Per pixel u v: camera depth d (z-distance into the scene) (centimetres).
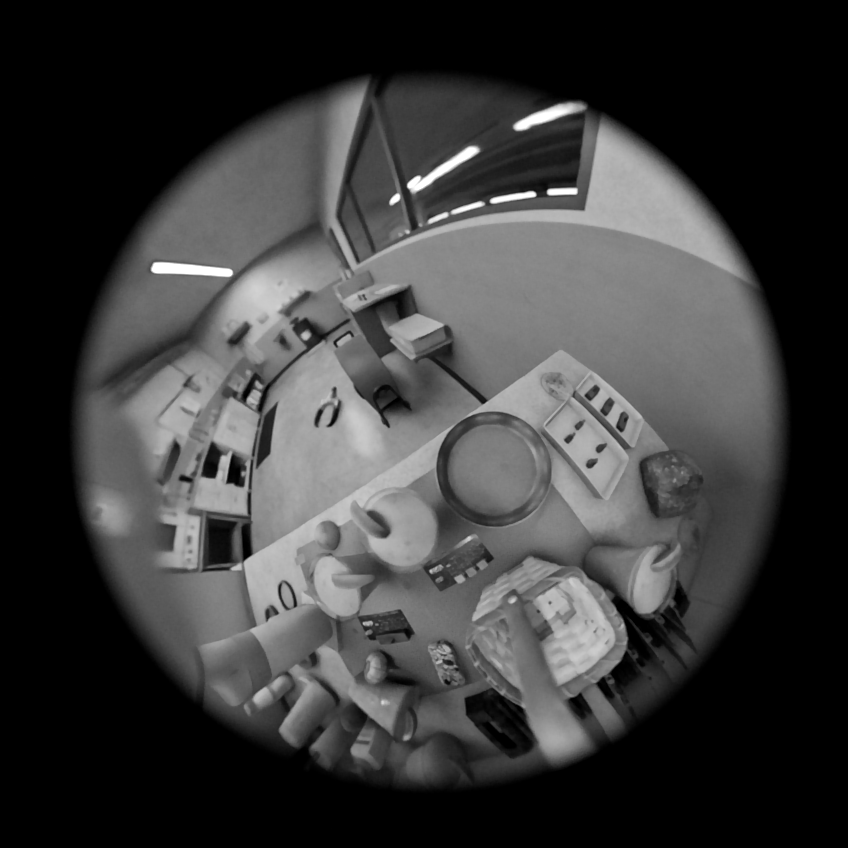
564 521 18.9
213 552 65.7
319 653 11.2
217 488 94.8
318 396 199.5
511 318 53.8
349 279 130.9
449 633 13.8
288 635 7.8
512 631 5.5
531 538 19.4
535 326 46.5
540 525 20.0
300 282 200.1
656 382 16.8
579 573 7.7
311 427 171.5
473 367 109.9
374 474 124.2
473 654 6.4
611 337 23.7
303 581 21.1
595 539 15.4
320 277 218.5
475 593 17.1
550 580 8.6
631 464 18.1
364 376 92.4
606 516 16.4
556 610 11.4
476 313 69.4
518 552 18.9
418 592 18.7
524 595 8.8
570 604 10.5
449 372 152.8
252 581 20.5
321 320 300.1
